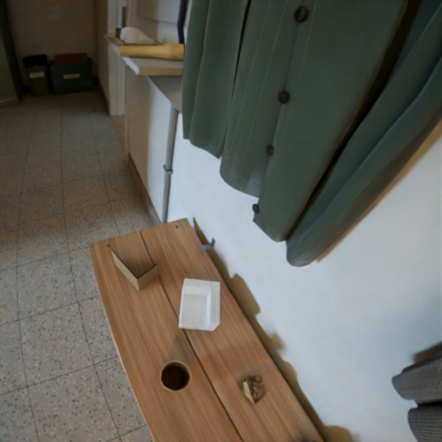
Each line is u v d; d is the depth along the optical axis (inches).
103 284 21.67
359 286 11.61
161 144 35.68
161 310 21.33
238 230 22.02
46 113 78.38
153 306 21.42
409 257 8.74
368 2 5.69
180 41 20.27
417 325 8.63
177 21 18.61
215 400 16.56
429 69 5.00
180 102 23.18
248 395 16.56
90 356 30.52
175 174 33.23
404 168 8.17
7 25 63.37
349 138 9.23
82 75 92.07
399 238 9.06
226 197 22.44
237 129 13.94
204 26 13.51
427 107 5.10
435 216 7.37
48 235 43.09
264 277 20.05
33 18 69.92
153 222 51.70
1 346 26.85
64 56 89.61
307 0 7.03
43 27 75.11
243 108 12.81
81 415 24.36
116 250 24.69
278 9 8.21
